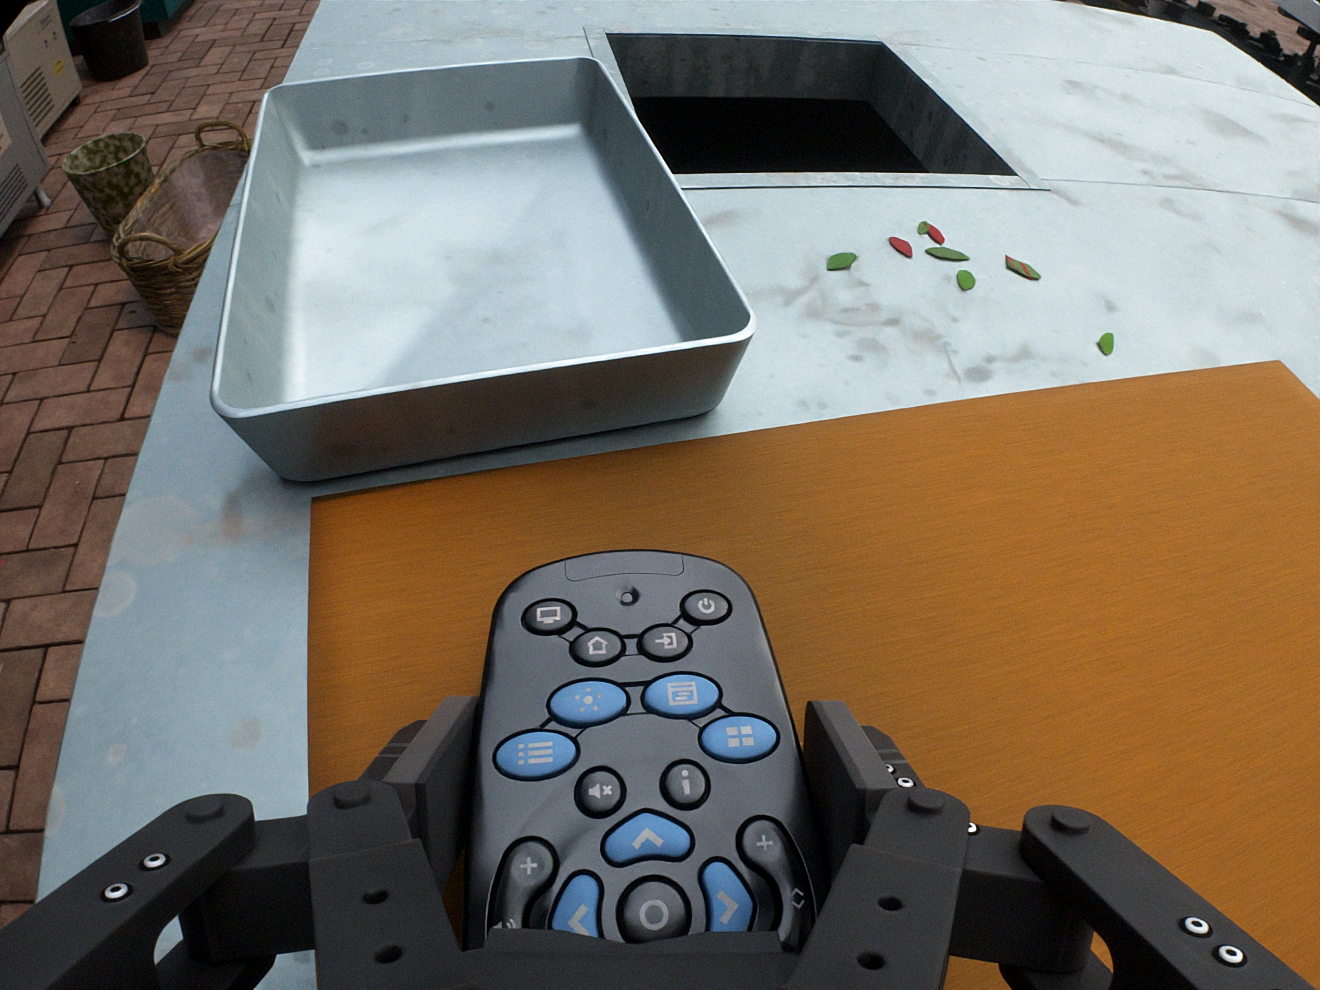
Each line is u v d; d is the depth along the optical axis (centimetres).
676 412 20.9
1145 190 34.6
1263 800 15.7
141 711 15.0
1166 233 32.0
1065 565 19.5
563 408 19.2
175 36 265.2
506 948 7.1
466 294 24.1
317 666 16.0
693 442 21.1
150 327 153.5
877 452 21.5
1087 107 41.0
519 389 18.0
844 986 5.8
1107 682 17.4
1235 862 14.7
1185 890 7.6
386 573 17.6
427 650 16.5
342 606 17.0
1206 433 23.4
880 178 31.8
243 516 18.4
